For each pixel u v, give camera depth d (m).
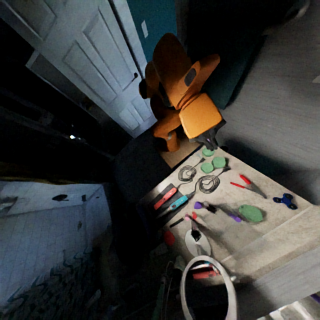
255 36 0.292
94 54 0.912
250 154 0.754
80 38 0.804
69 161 1.726
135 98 1.443
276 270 0.265
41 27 0.695
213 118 0.210
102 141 3.050
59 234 1.216
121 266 0.659
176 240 0.487
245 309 0.242
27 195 0.965
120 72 1.109
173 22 1.167
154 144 1.875
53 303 0.546
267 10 0.283
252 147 0.691
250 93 0.469
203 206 0.480
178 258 0.435
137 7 0.929
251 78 0.425
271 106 0.440
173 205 0.513
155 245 0.527
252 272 0.285
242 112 0.568
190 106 0.223
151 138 1.976
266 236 0.347
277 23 0.285
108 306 0.524
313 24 0.247
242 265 0.320
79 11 0.702
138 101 1.500
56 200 1.263
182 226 0.495
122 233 0.499
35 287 0.540
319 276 0.208
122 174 2.034
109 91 1.227
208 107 0.206
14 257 0.866
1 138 1.033
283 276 0.246
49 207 1.287
